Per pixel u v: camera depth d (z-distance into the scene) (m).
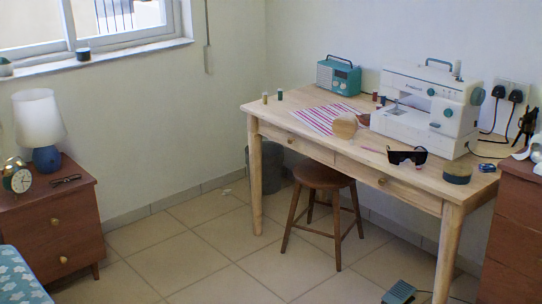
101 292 2.501
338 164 2.236
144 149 2.933
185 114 3.037
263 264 2.677
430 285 2.522
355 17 2.666
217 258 2.725
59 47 2.601
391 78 2.154
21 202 2.157
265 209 3.143
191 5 2.832
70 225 2.327
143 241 2.865
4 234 2.146
